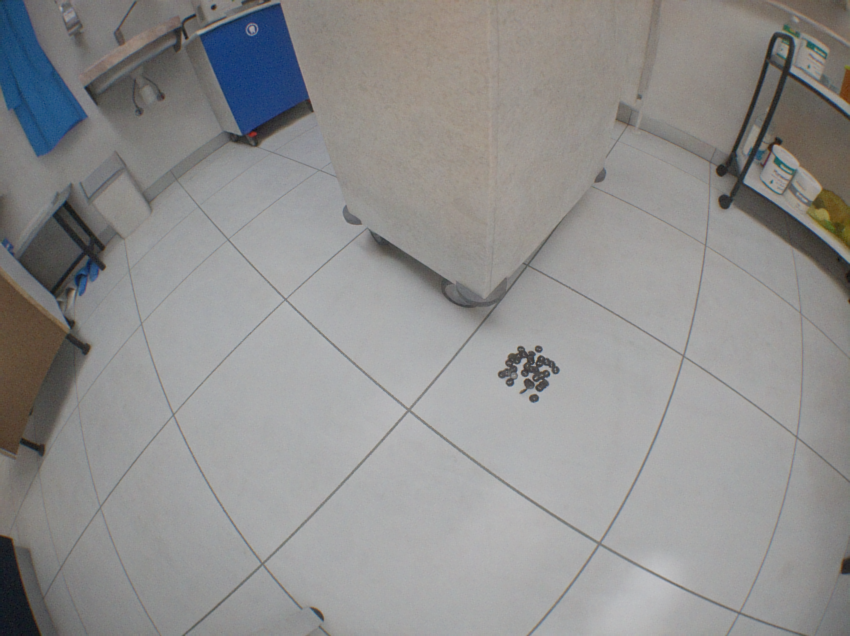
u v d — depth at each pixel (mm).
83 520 415
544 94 334
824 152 497
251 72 1171
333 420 598
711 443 449
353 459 549
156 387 673
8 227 622
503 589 384
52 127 637
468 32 226
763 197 671
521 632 328
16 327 435
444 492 500
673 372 556
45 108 552
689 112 942
